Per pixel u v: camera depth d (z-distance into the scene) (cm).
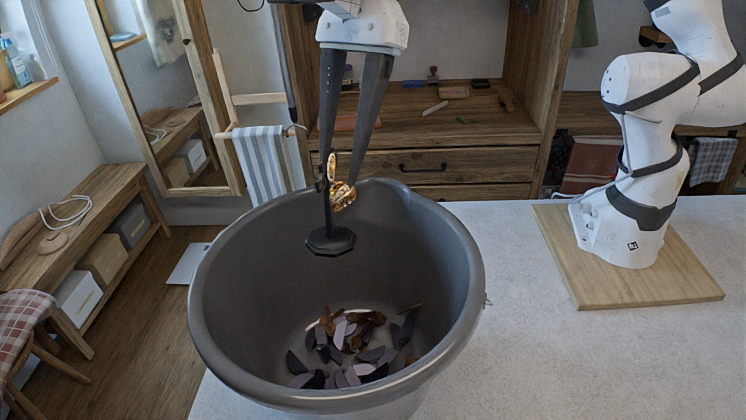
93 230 154.0
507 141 117.4
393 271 61.8
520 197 129.9
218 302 45.0
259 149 152.2
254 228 52.9
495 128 119.9
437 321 54.6
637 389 51.8
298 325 63.3
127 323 161.8
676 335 58.3
